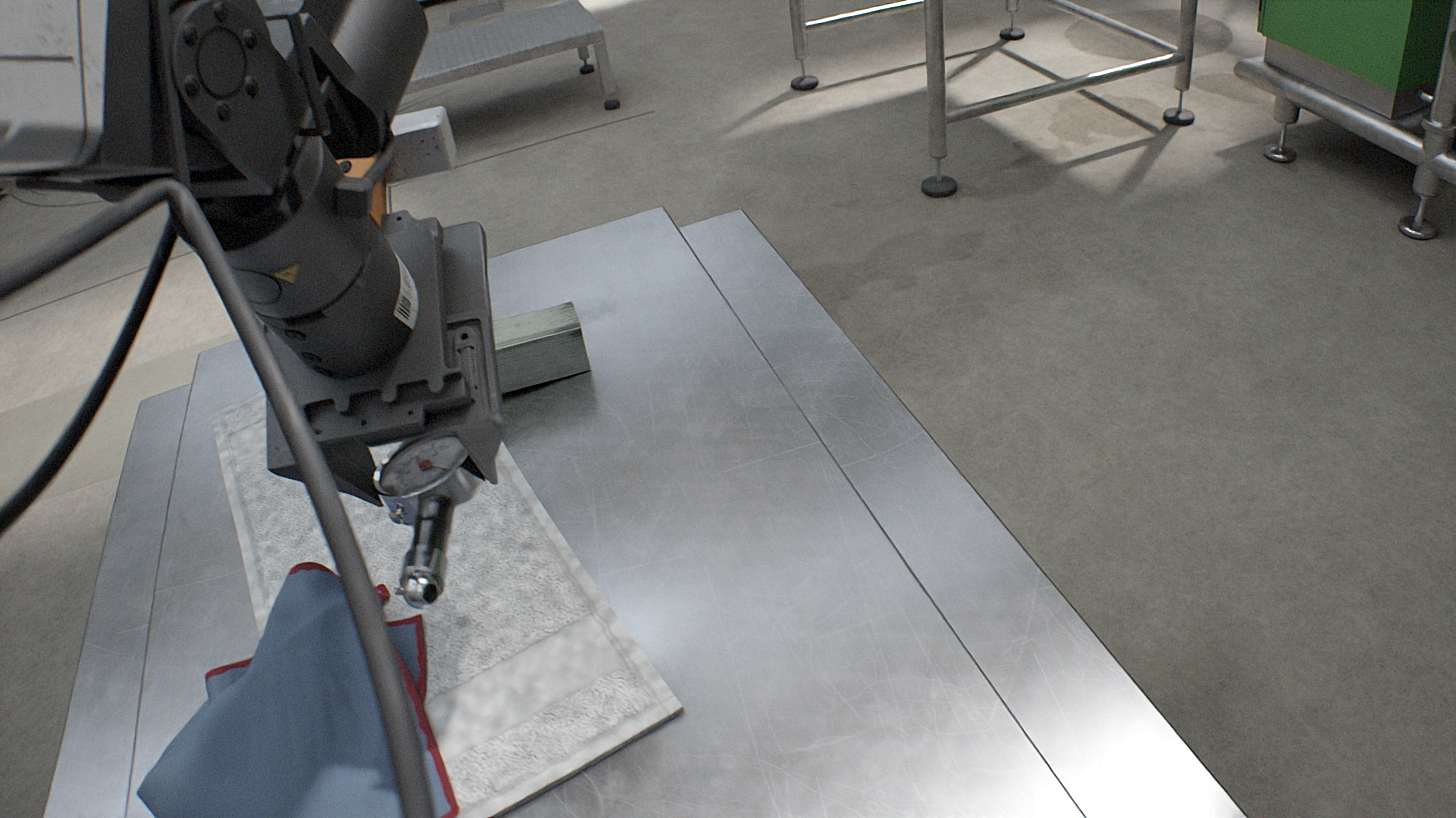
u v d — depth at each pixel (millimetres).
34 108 169
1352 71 2229
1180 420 1733
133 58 195
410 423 349
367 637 148
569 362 612
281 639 428
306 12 279
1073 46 3411
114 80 190
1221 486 1583
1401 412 1670
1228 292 2054
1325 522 1481
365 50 302
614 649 430
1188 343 1920
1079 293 2107
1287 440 1653
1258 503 1538
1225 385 1799
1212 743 1186
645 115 3211
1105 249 2247
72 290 2643
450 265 402
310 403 345
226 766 360
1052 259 2232
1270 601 1368
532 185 2843
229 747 367
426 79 2956
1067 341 1968
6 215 3316
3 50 162
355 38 299
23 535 1699
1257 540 1473
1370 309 1947
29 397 2147
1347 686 1219
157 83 206
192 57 209
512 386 603
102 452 1926
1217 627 1345
